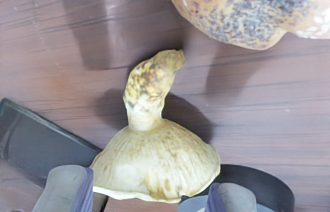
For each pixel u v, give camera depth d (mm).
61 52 153
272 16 85
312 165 165
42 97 185
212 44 126
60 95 178
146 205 258
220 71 135
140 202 257
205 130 167
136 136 141
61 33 143
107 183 135
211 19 88
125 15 127
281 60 123
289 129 150
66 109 187
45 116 199
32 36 150
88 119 189
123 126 184
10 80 181
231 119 156
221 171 184
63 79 167
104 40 140
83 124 194
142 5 122
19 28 148
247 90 139
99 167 144
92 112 182
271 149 164
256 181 177
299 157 163
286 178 180
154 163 135
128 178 133
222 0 82
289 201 183
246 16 86
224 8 84
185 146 141
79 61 154
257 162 176
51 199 96
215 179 182
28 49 157
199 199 186
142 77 133
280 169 175
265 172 180
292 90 133
